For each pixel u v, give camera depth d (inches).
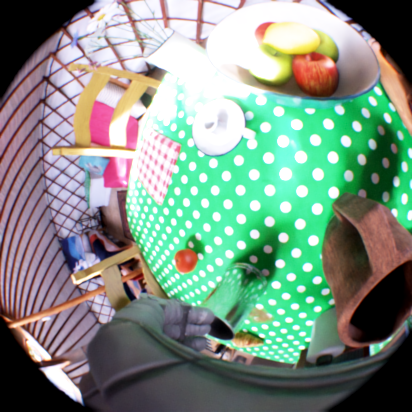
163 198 15.48
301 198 8.22
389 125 2.91
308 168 7.59
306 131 7.06
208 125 9.83
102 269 17.65
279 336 10.58
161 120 13.80
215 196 11.89
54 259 75.40
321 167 7.08
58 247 89.70
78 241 109.42
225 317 6.88
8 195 18.64
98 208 126.53
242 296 8.48
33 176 45.62
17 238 28.02
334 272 3.97
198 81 9.82
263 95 5.09
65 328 44.34
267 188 9.42
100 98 26.07
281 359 10.69
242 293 8.68
